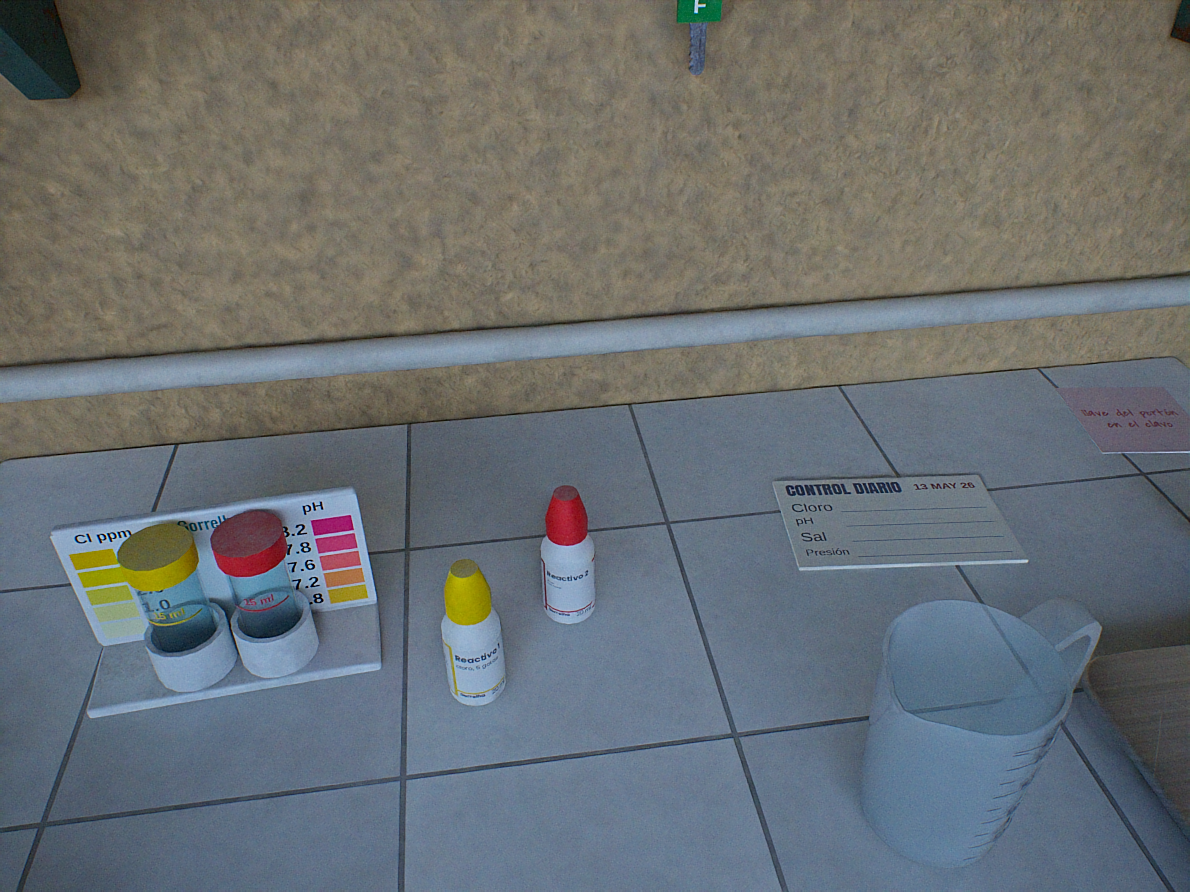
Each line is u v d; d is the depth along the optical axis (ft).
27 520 1.842
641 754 1.402
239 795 1.352
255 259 1.844
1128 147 1.977
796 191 1.926
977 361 2.245
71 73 1.576
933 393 2.180
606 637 1.587
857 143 1.885
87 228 1.762
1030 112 1.900
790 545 1.767
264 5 1.590
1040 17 1.792
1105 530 1.794
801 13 1.724
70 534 1.412
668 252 1.963
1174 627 1.596
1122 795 1.341
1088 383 2.209
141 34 1.589
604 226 1.909
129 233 1.779
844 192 1.942
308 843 1.291
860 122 1.861
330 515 1.494
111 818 1.324
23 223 1.740
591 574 1.566
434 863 1.267
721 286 2.028
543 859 1.270
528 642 1.580
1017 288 2.101
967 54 1.813
